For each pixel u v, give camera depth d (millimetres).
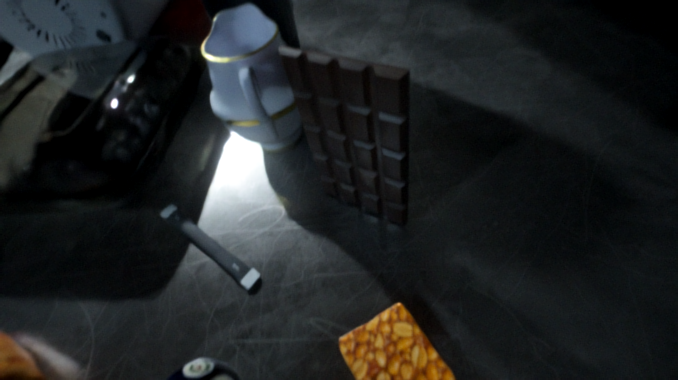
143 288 235
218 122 337
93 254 262
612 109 256
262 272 225
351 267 216
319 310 203
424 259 210
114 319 224
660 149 228
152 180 302
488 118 274
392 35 377
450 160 254
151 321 218
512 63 310
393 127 157
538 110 269
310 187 263
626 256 190
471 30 355
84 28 406
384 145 171
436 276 202
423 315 190
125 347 211
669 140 231
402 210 212
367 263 216
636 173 220
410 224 227
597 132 245
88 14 363
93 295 238
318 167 229
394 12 408
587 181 223
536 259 198
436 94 303
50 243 277
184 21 508
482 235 213
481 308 187
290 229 242
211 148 314
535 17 348
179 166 307
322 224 240
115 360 207
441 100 297
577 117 257
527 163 240
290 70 167
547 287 187
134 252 255
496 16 363
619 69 281
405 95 141
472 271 200
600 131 246
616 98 262
